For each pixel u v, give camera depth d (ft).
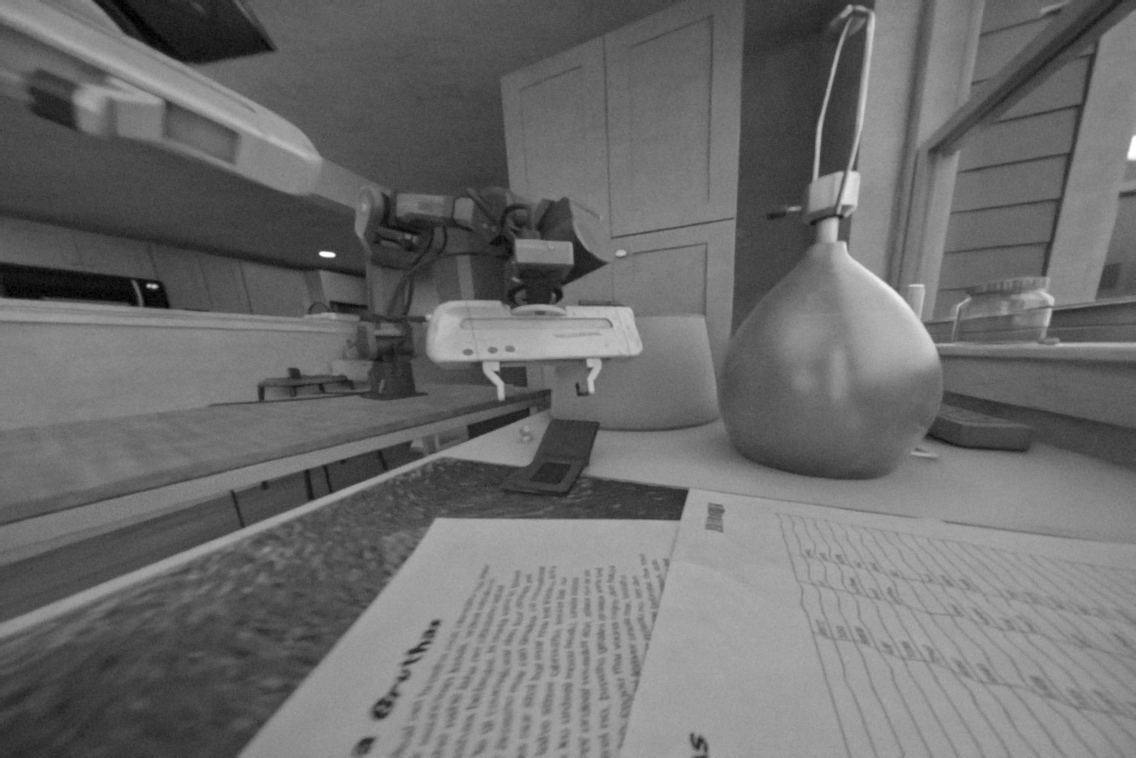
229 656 0.368
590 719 0.292
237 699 0.321
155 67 0.496
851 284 0.757
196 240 10.163
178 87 0.489
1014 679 0.315
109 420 1.421
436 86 4.546
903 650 0.347
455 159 6.280
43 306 3.539
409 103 4.841
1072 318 1.373
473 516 0.664
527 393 1.930
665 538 0.564
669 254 3.269
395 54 4.043
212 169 6.383
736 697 0.305
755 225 4.553
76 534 3.804
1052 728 0.275
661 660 0.344
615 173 3.278
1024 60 1.623
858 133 0.681
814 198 0.822
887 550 0.515
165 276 9.910
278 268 12.475
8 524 0.606
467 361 0.906
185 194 7.318
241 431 1.134
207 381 4.791
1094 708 0.288
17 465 0.823
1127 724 0.276
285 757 0.271
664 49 2.926
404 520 0.657
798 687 0.313
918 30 2.436
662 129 3.063
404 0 3.428
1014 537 0.535
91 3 0.476
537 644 0.369
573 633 0.382
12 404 3.457
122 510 0.713
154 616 0.429
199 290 10.574
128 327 4.130
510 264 1.018
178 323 4.481
